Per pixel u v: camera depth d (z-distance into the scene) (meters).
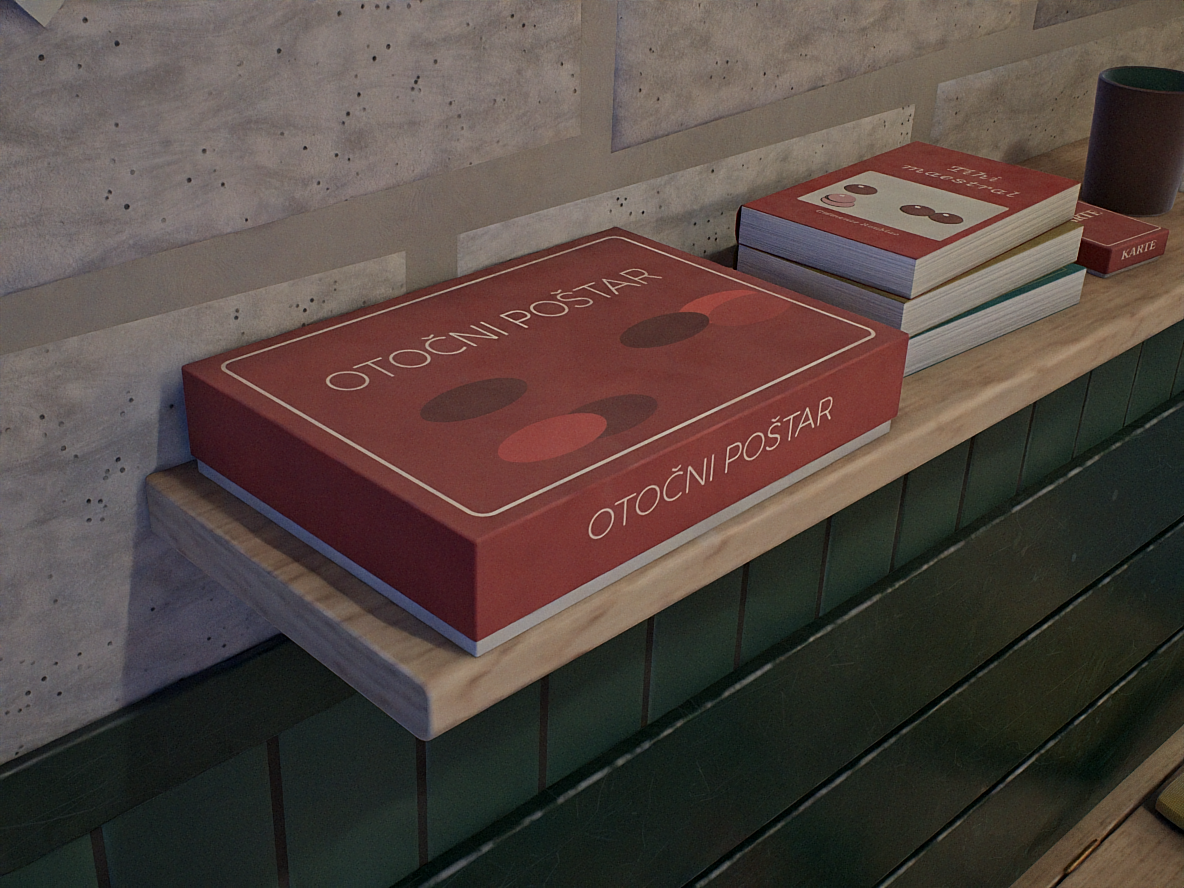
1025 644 1.368
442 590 0.529
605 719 0.974
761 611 1.069
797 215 0.773
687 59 0.794
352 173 0.665
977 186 0.825
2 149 0.547
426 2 0.660
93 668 0.664
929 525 1.215
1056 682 1.439
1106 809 1.601
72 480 0.620
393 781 0.841
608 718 0.976
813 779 1.158
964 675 1.297
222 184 0.619
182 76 0.588
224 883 0.771
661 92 0.788
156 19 0.571
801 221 0.765
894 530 1.171
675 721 1.013
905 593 1.186
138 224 0.598
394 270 0.704
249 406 0.590
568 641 0.563
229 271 0.639
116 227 0.591
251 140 0.621
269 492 0.599
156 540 0.662
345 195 0.667
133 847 0.717
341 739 0.796
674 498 0.583
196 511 0.616
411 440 0.568
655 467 0.566
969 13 0.979
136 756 0.687
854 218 0.771
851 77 0.912
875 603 1.157
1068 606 1.420
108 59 0.563
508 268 0.731
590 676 0.943
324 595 0.564
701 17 0.789
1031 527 1.316
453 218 0.720
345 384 0.609
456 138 0.701
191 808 0.735
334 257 0.677
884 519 1.152
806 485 0.653
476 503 0.527
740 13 0.811
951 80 0.996
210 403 0.612
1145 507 1.484
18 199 0.558
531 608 0.541
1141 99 0.949
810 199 0.796
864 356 0.652
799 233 0.765
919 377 0.755
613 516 0.557
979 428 0.750
